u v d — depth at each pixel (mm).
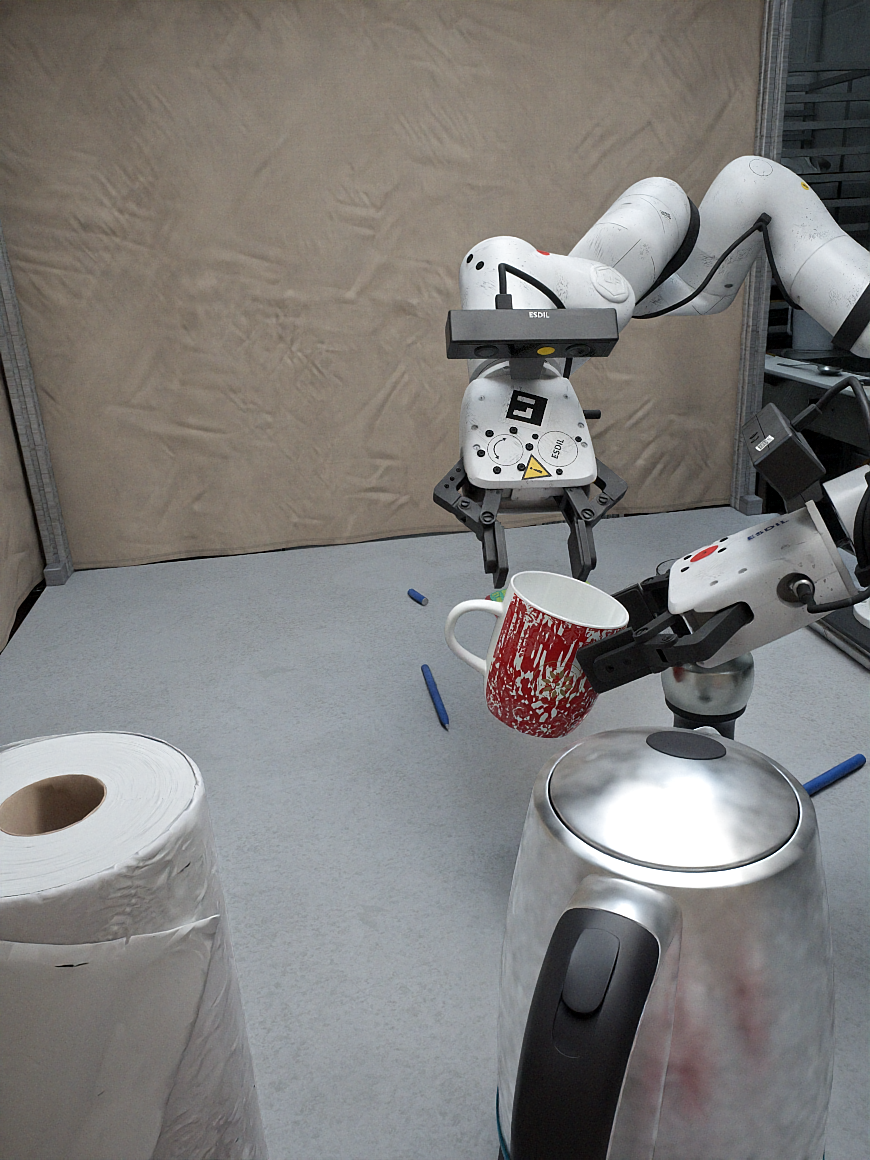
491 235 1344
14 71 1181
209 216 1280
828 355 2906
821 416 2748
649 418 1484
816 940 362
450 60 1255
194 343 1335
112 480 1378
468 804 791
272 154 1267
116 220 1268
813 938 360
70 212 1249
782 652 1031
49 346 1302
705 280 995
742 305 1444
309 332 1355
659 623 552
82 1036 310
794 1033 358
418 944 639
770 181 980
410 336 1386
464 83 1268
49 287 1275
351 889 696
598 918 321
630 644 562
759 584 529
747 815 362
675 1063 351
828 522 3057
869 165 3323
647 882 341
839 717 893
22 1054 304
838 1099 511
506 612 603
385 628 1151
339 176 1291
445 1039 563
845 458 3487
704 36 1299
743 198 982
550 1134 288
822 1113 389
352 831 763
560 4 1258
